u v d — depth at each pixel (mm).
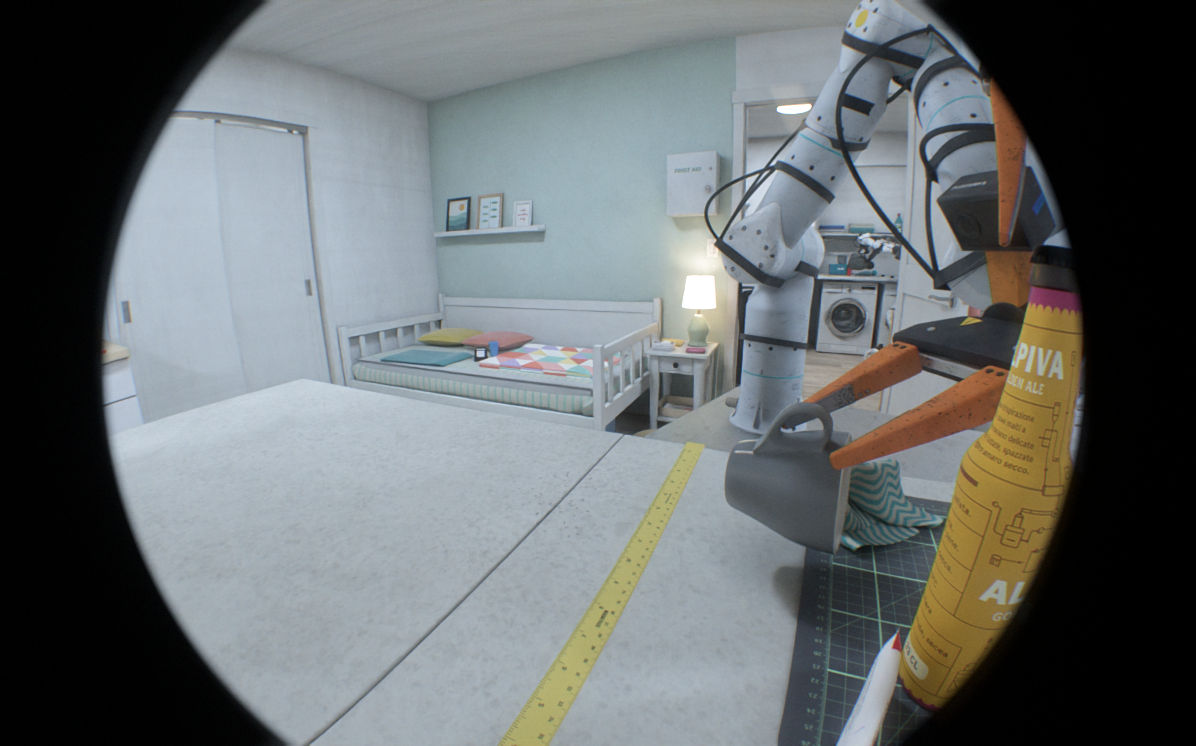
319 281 2692
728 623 252
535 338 3312
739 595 275
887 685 157
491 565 310
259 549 314
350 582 286
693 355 2405
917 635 185
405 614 260
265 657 215
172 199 1826
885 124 3706
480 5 1949
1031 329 143
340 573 295
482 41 2335
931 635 174
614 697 206
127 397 1280
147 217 1717
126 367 1261
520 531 351
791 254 741
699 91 2455
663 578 294
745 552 318
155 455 466
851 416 936
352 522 359
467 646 238
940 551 180
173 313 1917
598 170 2836
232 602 254
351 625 248
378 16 1941
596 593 282
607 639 244
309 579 286
